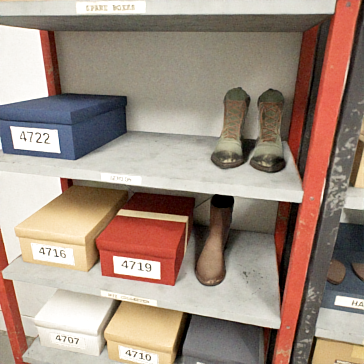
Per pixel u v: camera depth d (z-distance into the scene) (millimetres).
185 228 983
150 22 727
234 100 854
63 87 1165
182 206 1086
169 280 891
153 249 857
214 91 1050
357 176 667
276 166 746
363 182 669
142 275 902
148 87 1095
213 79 1037
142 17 633
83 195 1158
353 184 684
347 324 779
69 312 1096
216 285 902
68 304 1131
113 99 981
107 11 608
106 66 1101
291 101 1009
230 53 997
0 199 1431
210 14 571
